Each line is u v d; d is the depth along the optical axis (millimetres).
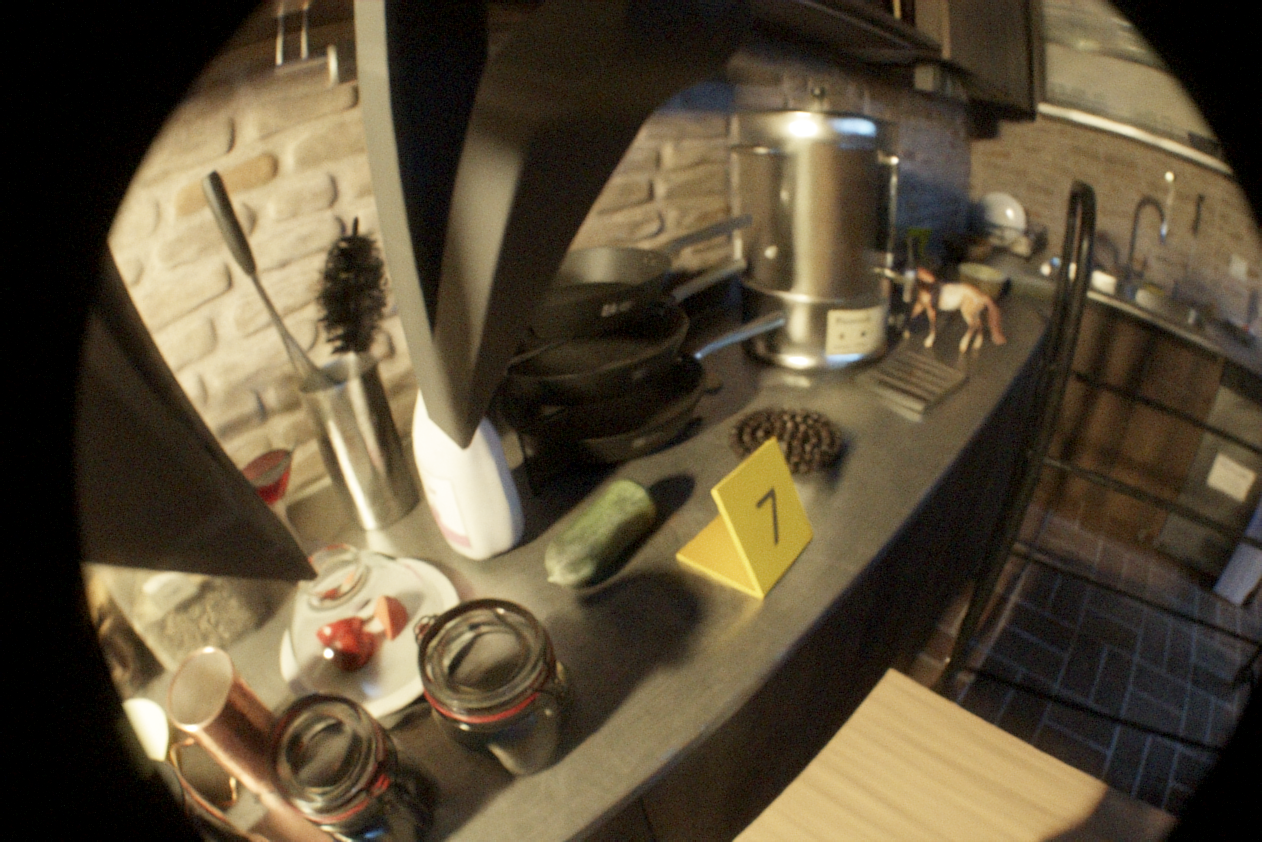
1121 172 1522
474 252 58
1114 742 1020
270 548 52
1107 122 1301
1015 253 1718
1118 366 1479
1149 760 925
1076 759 1021
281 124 441
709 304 1148
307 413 506
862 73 1231
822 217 745
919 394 808
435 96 58
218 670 304
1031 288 1283
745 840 337
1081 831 277
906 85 1418
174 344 439
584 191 59
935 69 1013
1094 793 303
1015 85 1293
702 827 586
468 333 67
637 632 469
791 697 594
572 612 489
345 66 359
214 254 447
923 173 1689
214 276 455
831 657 649
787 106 1085
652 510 565
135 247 350
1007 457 1315
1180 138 1205
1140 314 1329
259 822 263
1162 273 1572
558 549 490
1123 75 1263
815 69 1094
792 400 810
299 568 61
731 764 544
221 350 500
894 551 676
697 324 1087
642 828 447
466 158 51
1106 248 1742
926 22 861
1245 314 1291
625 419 732
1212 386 1194
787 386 848
